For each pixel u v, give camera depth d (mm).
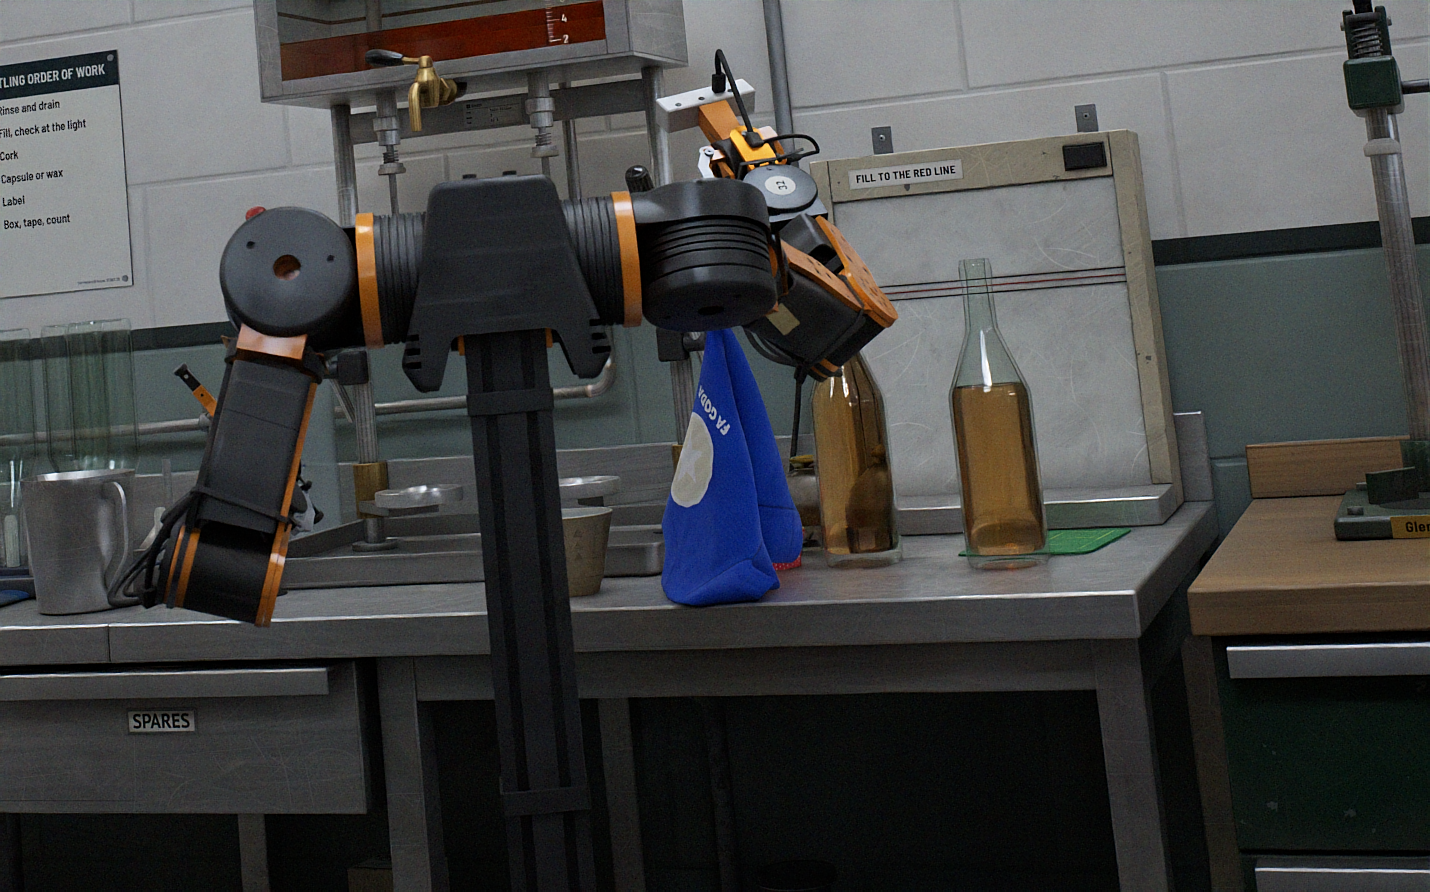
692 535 2153
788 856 2750
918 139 2768
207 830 3049
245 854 2937
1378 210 2340
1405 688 1877
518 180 1694
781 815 2758
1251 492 2551
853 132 2799
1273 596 1899
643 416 2869
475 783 2910
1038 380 2567
